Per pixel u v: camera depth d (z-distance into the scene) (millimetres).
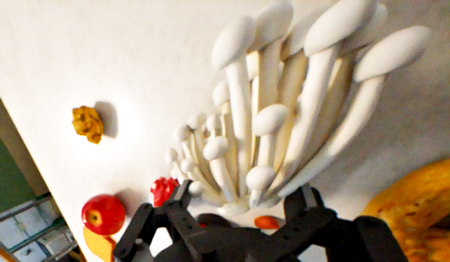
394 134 104
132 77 162
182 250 93
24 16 180
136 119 185
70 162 298
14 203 1792
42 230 2211
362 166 119
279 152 109
